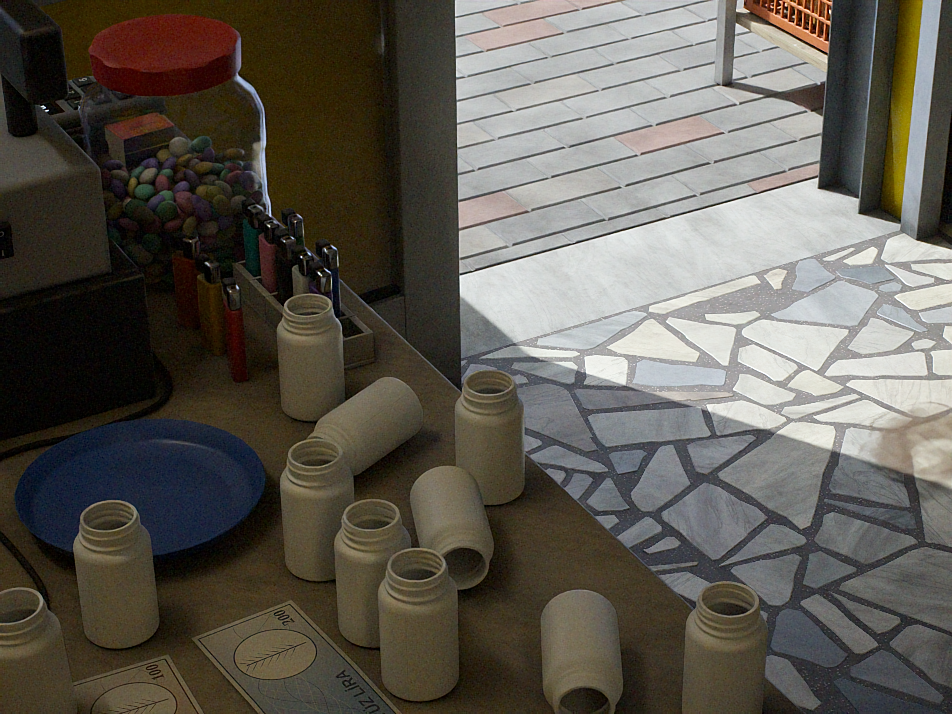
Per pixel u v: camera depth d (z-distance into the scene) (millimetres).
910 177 3719
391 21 2957
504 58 4486
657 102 4281
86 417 1575
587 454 3173
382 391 1511
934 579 2896
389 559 1271
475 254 3728
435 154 3087
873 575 2905
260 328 1687
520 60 4475
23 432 1553
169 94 1663
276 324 1672
